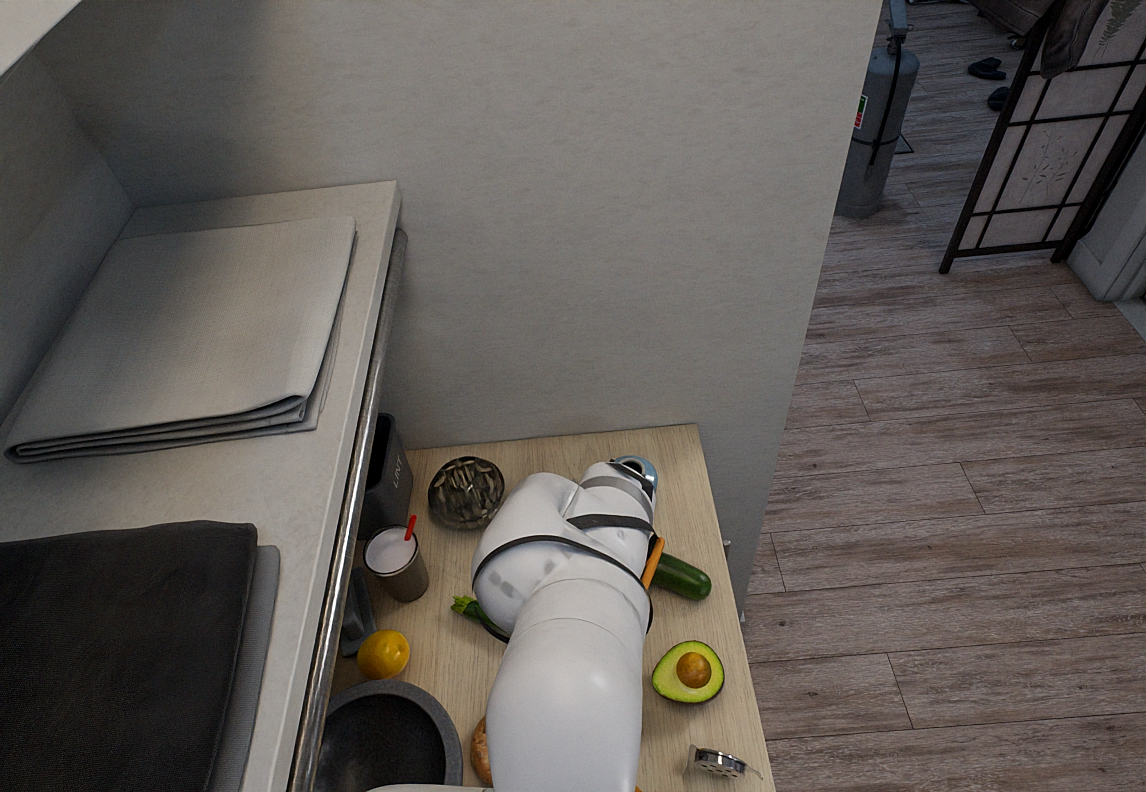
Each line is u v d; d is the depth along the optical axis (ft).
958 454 6.918
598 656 1.139
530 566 1.438
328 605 1.694
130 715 1.252
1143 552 6.111
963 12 13.258
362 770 2.613
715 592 3.073
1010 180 7.702
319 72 2.244
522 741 1.049
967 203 7.877
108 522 1.654
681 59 2.271
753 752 2.649
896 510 6.577
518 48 2.220
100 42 2.143
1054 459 6.789
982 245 8.361
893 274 8.692
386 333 2.335
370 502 3.106
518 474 3.572
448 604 3.143
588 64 2.268
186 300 2.090
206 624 1.336
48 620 1.384
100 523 1.654
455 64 2.247
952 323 8.069
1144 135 7.286
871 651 5.761
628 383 3.441
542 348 3.230
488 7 2.125
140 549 1.453
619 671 1.140
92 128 2.345
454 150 2.470
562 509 1.772
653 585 3.118
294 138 2.407
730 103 2.391
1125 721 5.272
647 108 2.390
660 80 2.320
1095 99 7.040
